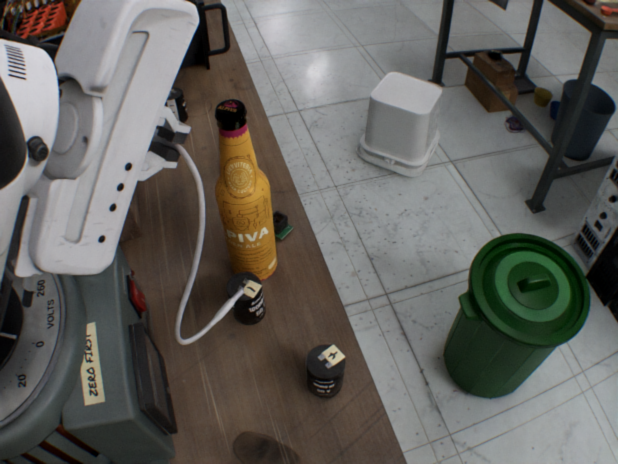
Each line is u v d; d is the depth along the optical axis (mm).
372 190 1823
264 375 483
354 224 1715
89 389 330
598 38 1175
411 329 1441
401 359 1376
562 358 1346
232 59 884
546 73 2444
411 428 1234
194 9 285
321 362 438
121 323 373
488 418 1239
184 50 299
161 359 432
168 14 267
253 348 503
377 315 1476
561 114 1878
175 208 634
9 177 116
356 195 1807
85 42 244
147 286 553
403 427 1237
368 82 2305
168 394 413
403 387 1317
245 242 497
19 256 268
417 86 1778
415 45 2573
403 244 1656
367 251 1638
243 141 418
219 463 419
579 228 1577
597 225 1466
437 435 1216
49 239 270
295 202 639
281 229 593
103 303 382
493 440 1193
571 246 1639
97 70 239
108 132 280
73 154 259
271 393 469
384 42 2586
